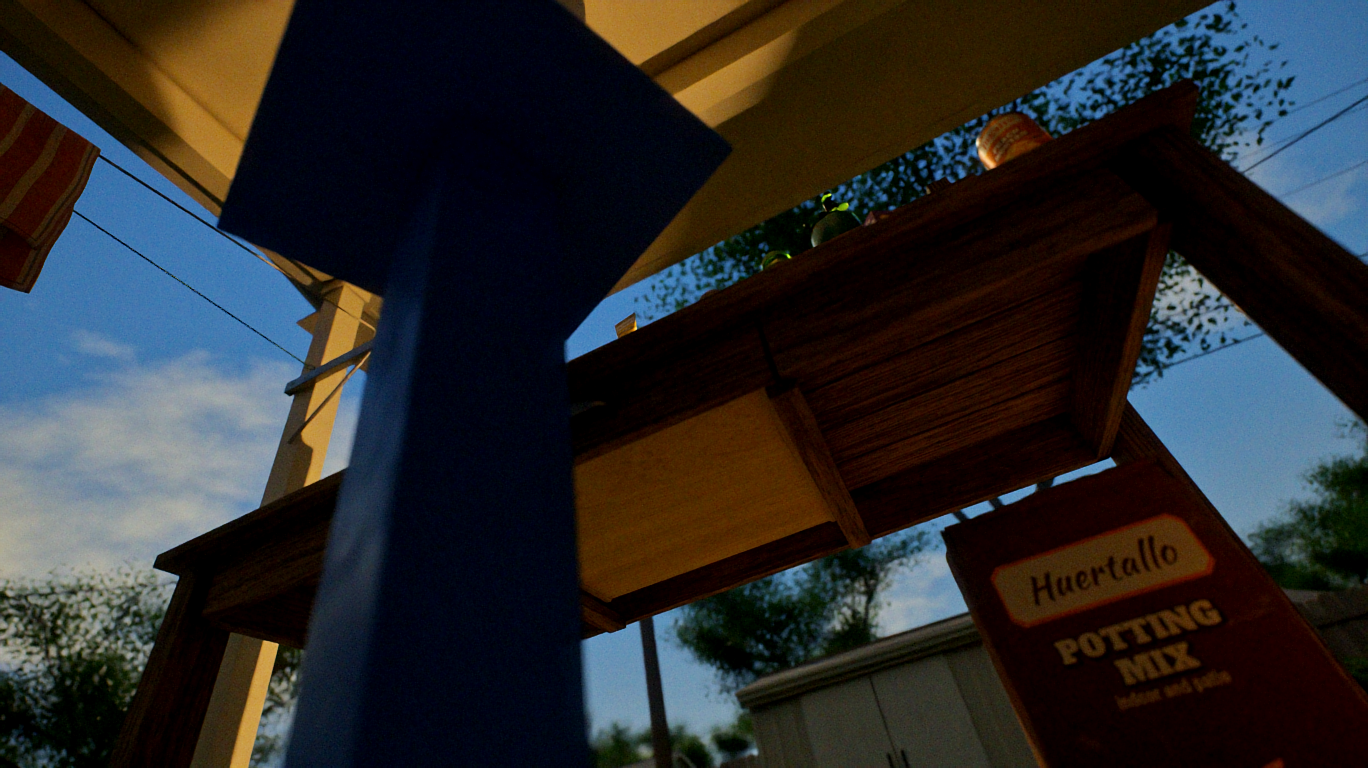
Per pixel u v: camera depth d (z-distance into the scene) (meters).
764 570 1.046
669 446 0.735
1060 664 0.567
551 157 0.544
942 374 0.839
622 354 0.701
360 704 0.218
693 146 0.559
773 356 0.652
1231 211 0.517
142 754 0.726
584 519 0.832
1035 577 0.614
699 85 1.874
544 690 0.267
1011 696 0.605
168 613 0.839
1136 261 0.617
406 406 0.305
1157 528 0.593
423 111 0.496
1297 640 0.510
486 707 0.246
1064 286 0.747
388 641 0.235
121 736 0.744
